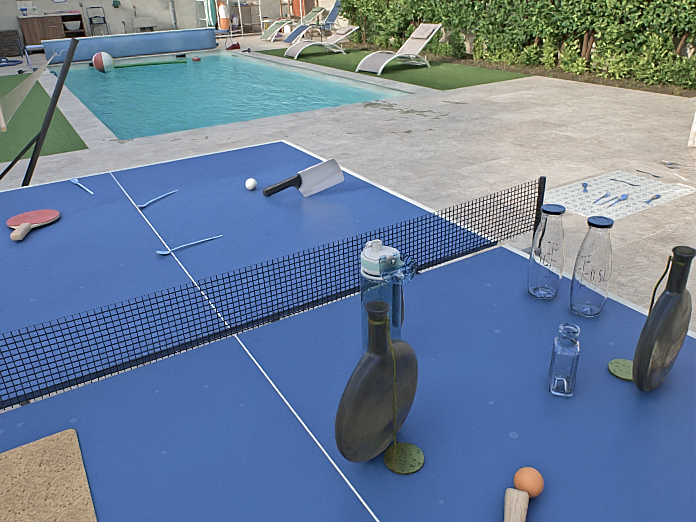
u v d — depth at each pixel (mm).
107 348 1148
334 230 1638
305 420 938
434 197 4005
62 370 1087
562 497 782
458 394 981
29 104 7916
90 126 6505
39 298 1345
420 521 756
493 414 933
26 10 13803
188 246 1578
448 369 1044
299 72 10441
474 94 7308
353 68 9825
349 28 11680
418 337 1139
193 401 992
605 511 759
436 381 1014
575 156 4742
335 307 1256
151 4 15476
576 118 5933
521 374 1023
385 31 12466
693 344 1083
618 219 3156
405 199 1841
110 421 954
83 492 818
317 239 1587
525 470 777
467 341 1120
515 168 4519
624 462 832
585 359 1054
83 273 1454
